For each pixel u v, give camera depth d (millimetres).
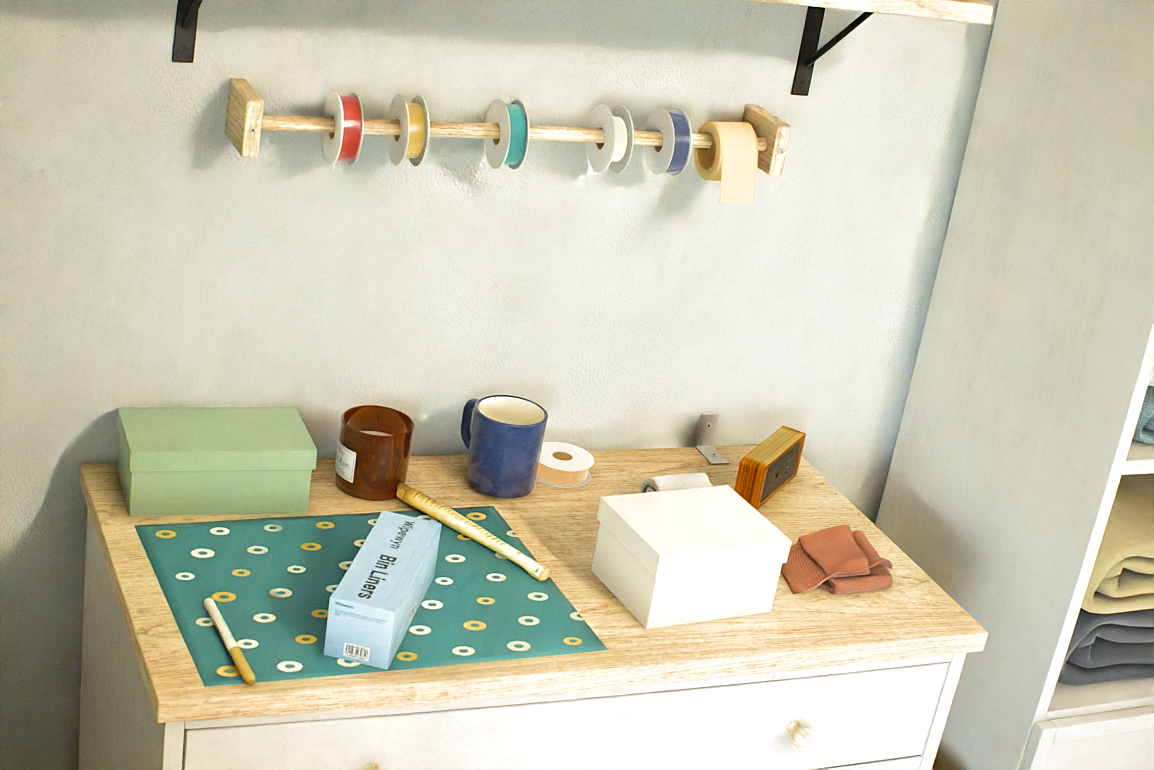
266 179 1907
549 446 2121
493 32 1933
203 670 1616
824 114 2131
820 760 1916
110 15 1769
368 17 1873
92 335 1905
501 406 2061
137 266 1892
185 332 1944
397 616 1665
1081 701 2131
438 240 2013
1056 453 2055
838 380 2304
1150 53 1890
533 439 2005
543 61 1969
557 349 2129
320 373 2026
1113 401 1962
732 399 2254
